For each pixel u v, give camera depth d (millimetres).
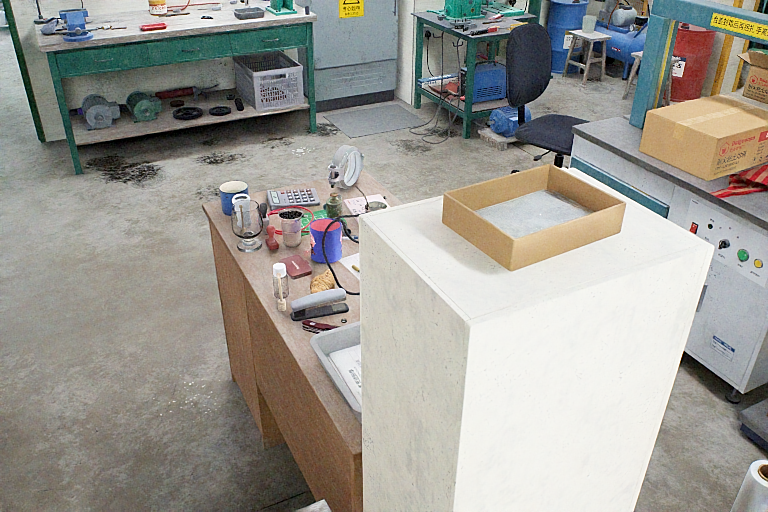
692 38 5193
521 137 3641
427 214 1027
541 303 831
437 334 875
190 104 4763
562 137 3538
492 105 4787
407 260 914
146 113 4357
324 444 1550
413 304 920
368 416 1208
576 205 1040
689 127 2401
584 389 969
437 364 896
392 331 1011
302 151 4546
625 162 2662
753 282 2261
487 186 1017
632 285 902
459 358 834
